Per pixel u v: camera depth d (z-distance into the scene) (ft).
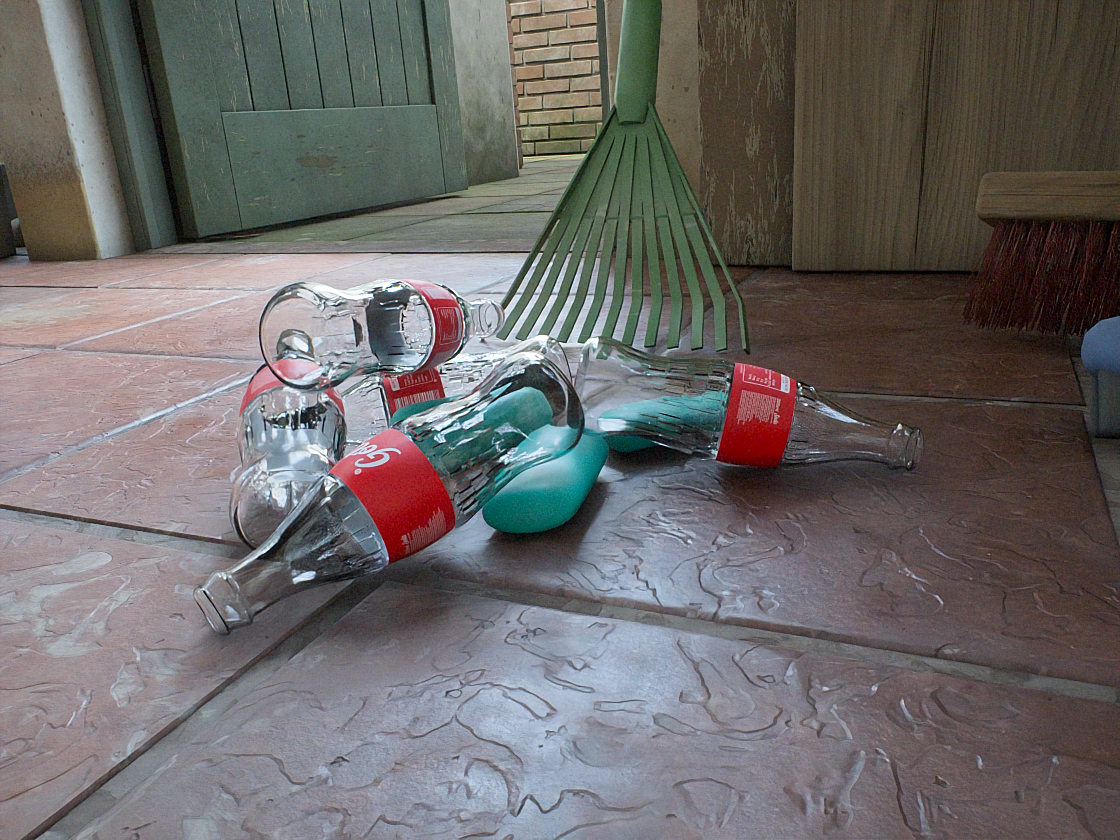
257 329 2.933
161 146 5.621
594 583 1.194
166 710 0.993
